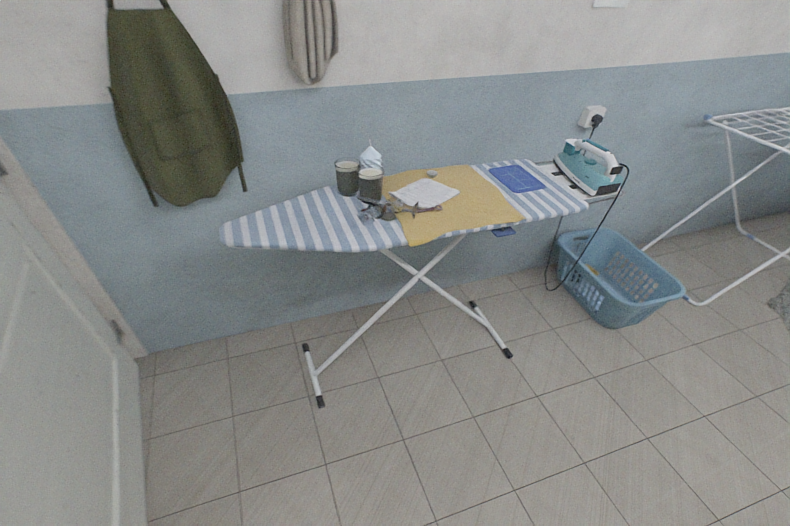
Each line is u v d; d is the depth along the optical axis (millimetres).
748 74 1860
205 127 1178
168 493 1386
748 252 2552
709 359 1901
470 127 1560
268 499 1383
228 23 1081
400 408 1662
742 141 2197
